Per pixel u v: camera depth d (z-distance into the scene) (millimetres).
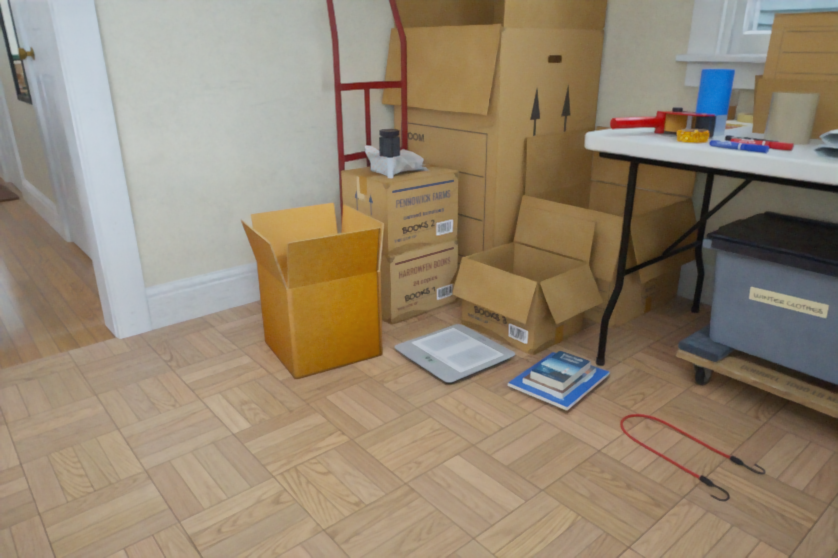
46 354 2065
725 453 1558
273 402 1784
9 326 2272
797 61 1656
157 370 1962
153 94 2046
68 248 3148
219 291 2377
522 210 2327
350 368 1972
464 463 1522
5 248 3150
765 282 1641
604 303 2248
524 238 2329
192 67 2104
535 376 1813
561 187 2569
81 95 1893
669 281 2444
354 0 2440
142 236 2147
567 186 2595
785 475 1478
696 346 1785
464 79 2258
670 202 2447
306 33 2344
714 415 1718
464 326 2210
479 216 2428
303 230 2113
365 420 1698
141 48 1985
